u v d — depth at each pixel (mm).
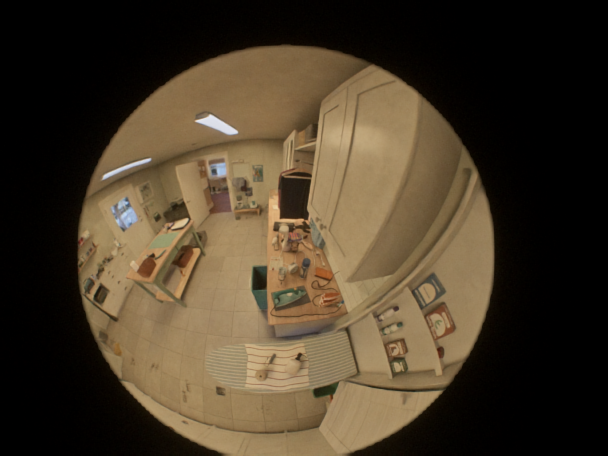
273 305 881
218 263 2289
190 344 1126
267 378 500
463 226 109
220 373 474
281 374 526
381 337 426
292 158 1306
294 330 1078
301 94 417
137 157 639
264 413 633
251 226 3337
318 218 618
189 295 1691
